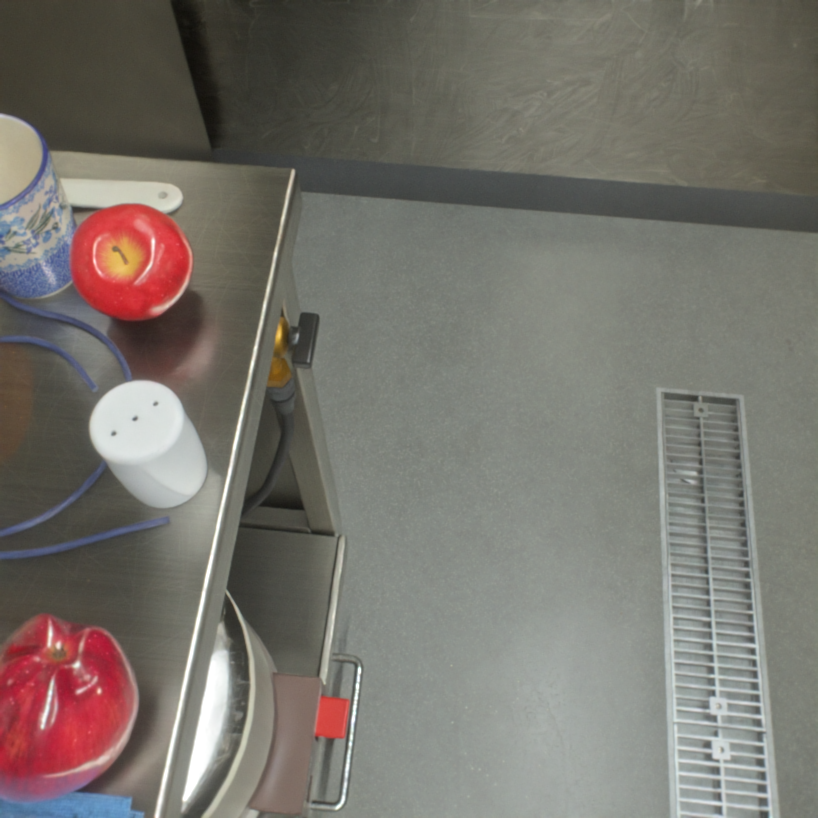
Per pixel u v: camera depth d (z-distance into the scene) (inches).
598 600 52.52
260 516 47.80
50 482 20.02
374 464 56.59
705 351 60.52
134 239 19.99
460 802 47.43
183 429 17.88
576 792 47.66
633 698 49.93
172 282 20.37
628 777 48.01
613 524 54.73
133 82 45.83
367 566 53.47
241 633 33.42
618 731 49.11
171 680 18.01
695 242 64.84
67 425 20.69
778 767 48.26
